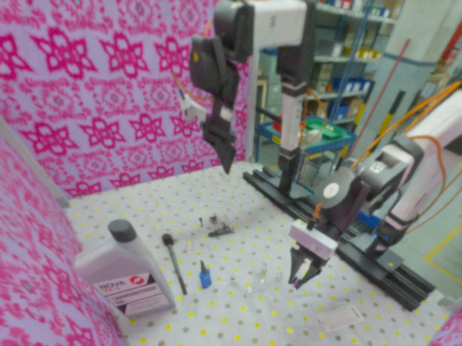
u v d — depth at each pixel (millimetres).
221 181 929
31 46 486
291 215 825
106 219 706
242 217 798
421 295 632
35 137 590
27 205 407
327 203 305
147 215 742
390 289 639
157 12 561
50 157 637
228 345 506
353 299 632
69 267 422
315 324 567
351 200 316
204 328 523
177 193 839
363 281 679
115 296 421
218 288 598
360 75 3943
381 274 655
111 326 450
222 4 365
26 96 532
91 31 521
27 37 475
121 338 465
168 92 695
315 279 660
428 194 469
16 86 512
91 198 760
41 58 506
